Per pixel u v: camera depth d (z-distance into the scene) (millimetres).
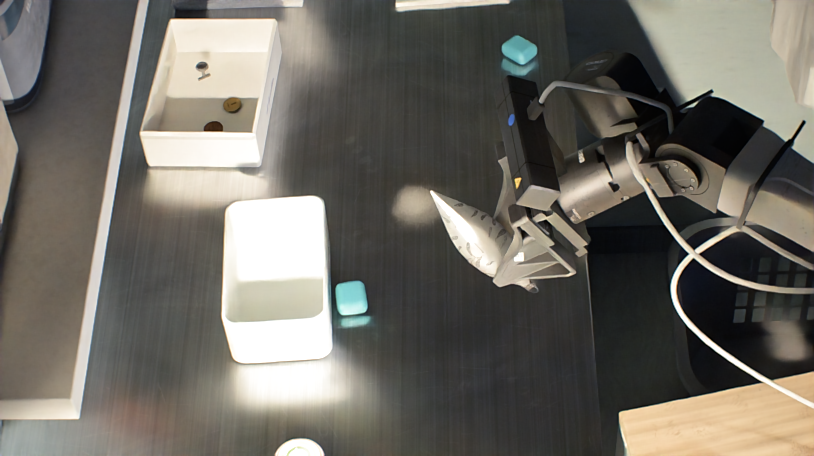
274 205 1708
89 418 1620
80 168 1167
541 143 1282
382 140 1851
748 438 1613
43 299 1088
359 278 1721
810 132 2648
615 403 2685
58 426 1616
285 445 1502
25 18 1176
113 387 1644
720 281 2663
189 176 1831
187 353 1668
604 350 2758
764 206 1228
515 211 1316
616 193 1322
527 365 1635
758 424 1623
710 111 1257
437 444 1579
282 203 1707
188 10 2019
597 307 2819
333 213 1783
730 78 2548
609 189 1320
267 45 1946
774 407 1635
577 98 1287
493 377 1628
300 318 1597
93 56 1245
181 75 1938
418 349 1656
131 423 1614
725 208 1251
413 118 1871
